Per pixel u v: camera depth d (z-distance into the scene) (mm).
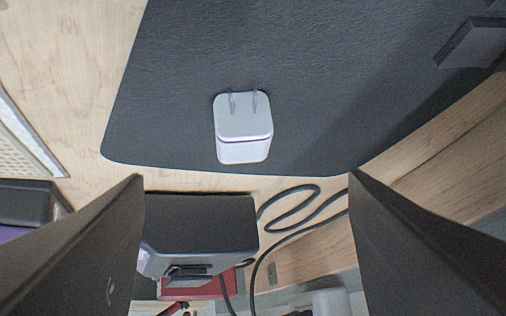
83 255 57
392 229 59
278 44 178
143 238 300
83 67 191
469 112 258
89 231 60
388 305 57
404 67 199
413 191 337
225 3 157
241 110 198
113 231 70
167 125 234
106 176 309
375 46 183
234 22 166
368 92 216
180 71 191
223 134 189
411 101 229
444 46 185
